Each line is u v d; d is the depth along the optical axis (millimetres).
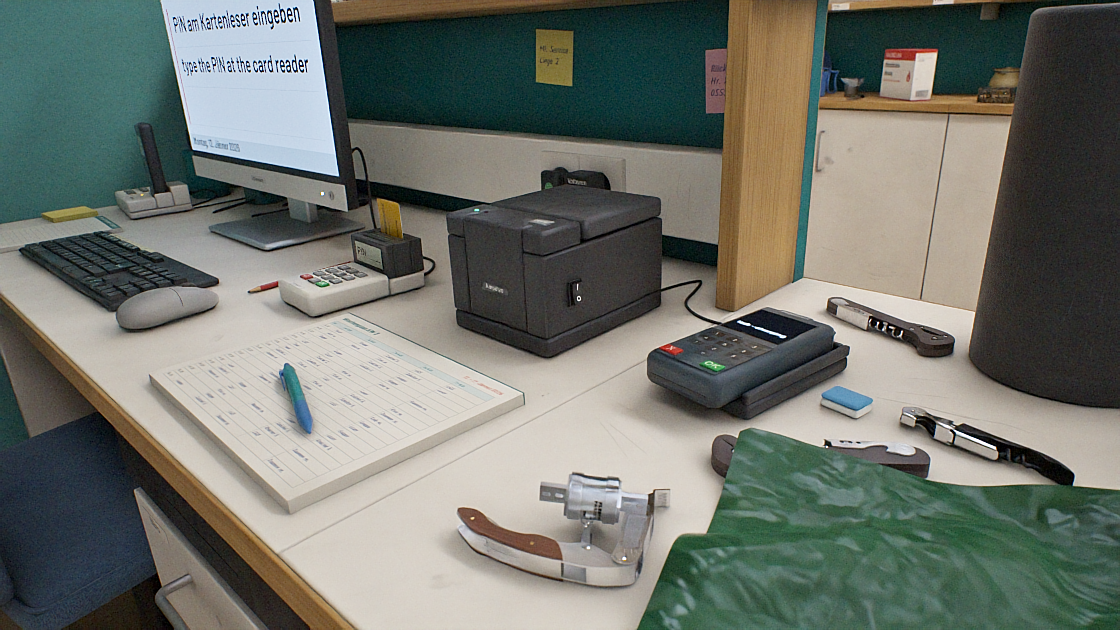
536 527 459
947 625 362
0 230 1323
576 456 536
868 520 450
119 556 884
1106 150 516
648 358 601
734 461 496
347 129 988
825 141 2609
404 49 1300
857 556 383
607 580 404
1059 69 530
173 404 639
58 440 1137
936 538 397
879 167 2503
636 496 440
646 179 942
